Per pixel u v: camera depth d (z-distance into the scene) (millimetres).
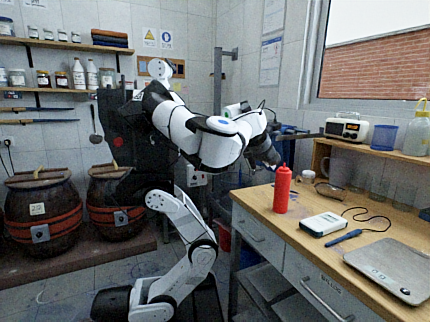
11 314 1379
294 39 1422
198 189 2039
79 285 1596
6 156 1833
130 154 865
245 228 984
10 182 1534
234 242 1101
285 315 919
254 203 938
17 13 1660
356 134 1036
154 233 2213
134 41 2024
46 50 1780
